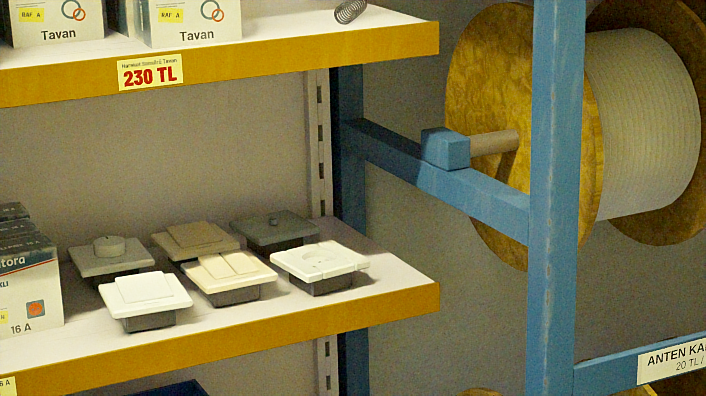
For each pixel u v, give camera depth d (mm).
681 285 1983
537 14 1132
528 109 1364
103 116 1445
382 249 1472
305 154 1577
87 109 1434
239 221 1481
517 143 1390
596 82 1337
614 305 1930
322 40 1218
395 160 1439
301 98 1553
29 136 1413
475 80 1456
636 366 1270
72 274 1418
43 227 1449
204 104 1497
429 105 1681
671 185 1400
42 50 1185
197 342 1247
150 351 1226
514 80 1380
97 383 1210
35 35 1203
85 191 1460
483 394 1533
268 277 1313
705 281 2004
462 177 1318
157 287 1271
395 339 1761
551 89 1131
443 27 1658
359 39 1236
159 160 1491
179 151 1499
